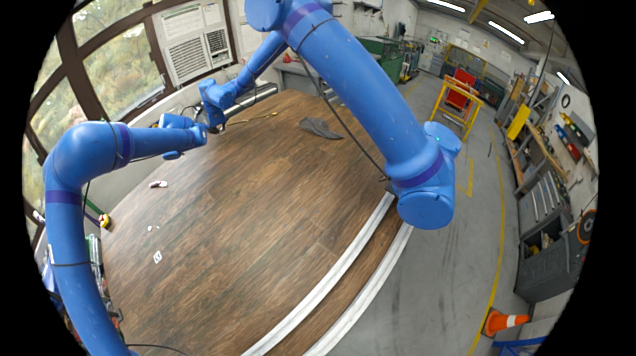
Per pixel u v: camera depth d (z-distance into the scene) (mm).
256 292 455
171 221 605
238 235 587
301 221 627
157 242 530
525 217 969
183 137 525
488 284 793
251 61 570
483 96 3681
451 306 793
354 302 410
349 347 740
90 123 125
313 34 257
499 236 1069
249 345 329
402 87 3391
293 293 458
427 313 814
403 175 340
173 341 273
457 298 821
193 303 397
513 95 2038
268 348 307
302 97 1277
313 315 409
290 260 531
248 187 731
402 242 513
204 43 1007
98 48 327
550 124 859
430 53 4209
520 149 1436
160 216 616
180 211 642
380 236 574
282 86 1829
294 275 497
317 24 247
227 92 665
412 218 398
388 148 342
